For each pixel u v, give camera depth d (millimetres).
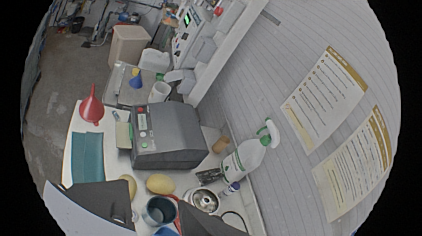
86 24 2252
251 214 571
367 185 248
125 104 789
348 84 389
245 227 538
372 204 169
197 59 600
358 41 343
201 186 593
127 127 546
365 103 328
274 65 682
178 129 544
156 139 504
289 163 537
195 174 618
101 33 2452
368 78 319
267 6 761
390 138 203
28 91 813
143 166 510
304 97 536
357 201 258
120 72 1418
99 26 2097
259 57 767
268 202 561
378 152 248
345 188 325
